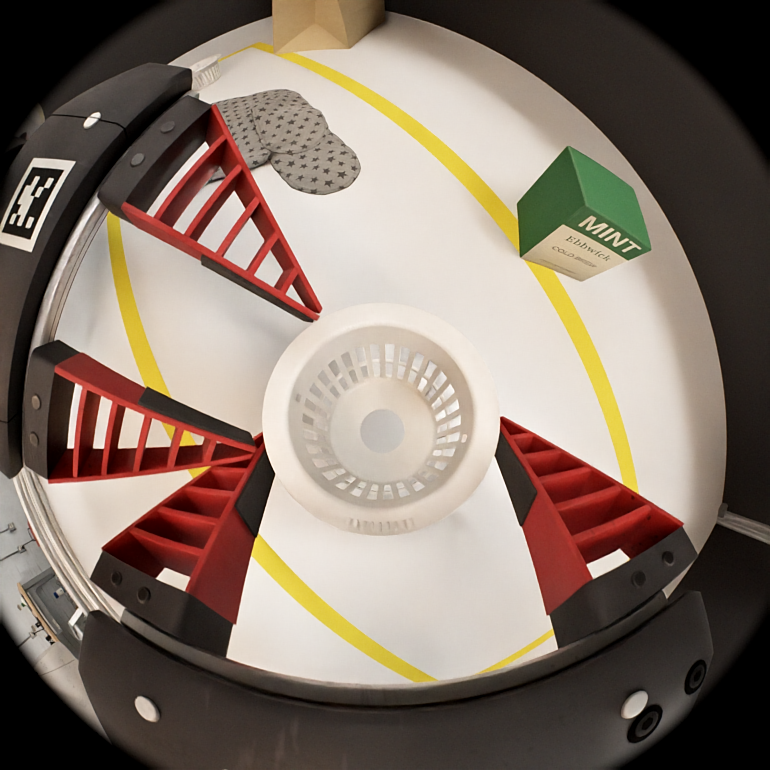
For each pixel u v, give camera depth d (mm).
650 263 217
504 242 204
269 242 68
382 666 205
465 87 201
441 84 199
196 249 56
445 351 99
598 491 58
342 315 102
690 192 139
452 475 87
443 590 206
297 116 179
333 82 191
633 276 215
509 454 83
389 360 128
